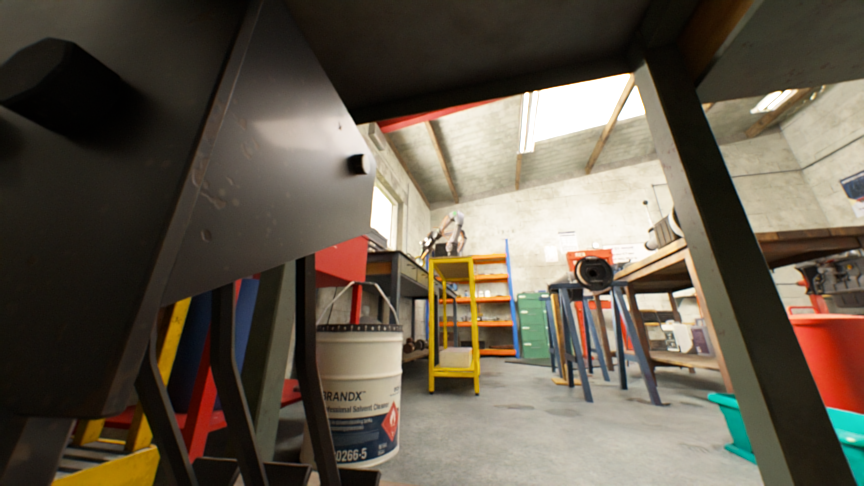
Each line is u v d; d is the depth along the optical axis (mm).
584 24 481
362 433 849
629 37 502
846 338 970
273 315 478
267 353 459
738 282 338
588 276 1879
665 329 2745
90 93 87
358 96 626
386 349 964
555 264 5141
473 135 4308
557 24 481
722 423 1231
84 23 117
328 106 175
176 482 246
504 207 5735
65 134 89
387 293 2802
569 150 4981
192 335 905
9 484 58
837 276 2578
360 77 579
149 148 82
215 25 100
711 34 411
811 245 1407
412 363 3690
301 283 205
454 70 564
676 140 411
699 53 437
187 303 691
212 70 91
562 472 805
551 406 1523
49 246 75
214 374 212
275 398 464
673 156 417
